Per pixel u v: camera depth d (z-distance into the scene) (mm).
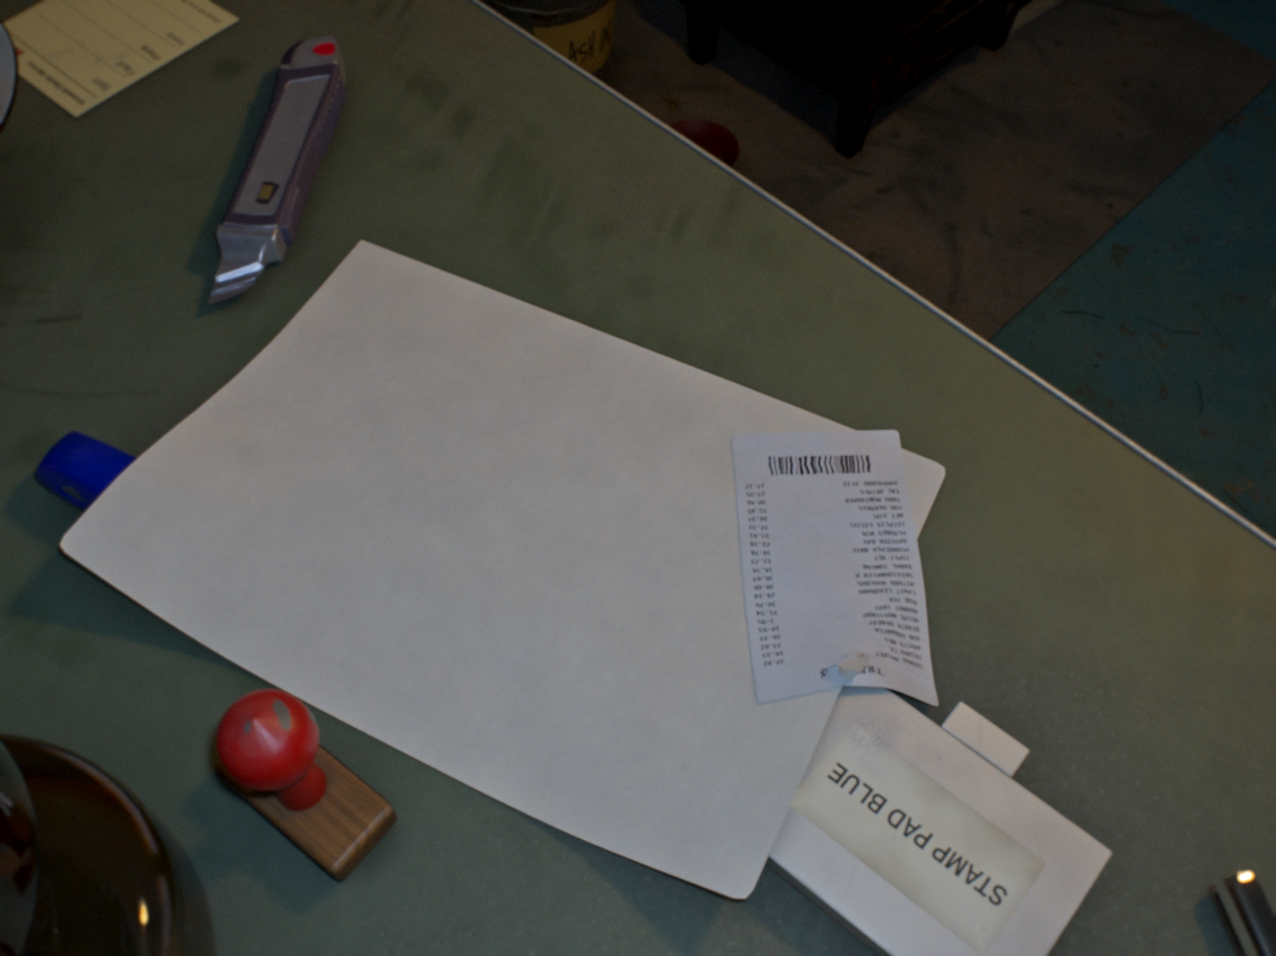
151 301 563
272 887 414
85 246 583
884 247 1877
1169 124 2038
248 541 482
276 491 497
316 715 449
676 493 501
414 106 638
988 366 539
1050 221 1908
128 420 524
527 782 433
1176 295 1827
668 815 417
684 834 411
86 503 484
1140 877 414
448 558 484
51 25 679
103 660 461
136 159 617
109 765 438
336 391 531
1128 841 421
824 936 404
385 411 525
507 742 442
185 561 471
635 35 2170
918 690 444
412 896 412
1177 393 1723
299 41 669
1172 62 2130
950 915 392
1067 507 498
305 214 593
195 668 459
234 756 365
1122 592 476
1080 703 450
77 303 562
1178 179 1968
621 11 2209
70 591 478
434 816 427
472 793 432
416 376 536
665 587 477
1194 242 1889
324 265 574
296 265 575
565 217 591
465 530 492
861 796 415
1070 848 404
